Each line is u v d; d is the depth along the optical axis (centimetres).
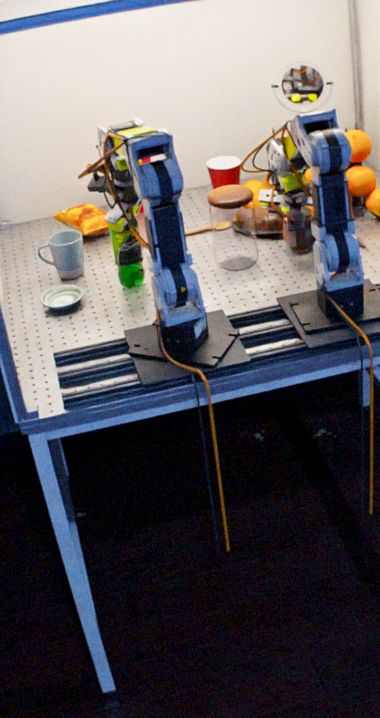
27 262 224.5
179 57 232.5
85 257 222.9
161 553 256.2
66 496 247.9
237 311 193.3
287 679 214.1
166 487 280.1
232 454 290.1
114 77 231.3
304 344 176.2
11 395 165.0
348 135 218.8
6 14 216.1
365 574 240.5
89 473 289.5
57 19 133.6
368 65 237.6
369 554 246.6
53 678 221.2
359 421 296.9
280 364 175.1
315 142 166.0
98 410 170.7
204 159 248.7
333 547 250.6
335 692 208.9
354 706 204.6
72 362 183.6
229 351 175.8
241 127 246.4
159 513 270.5
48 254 226.8
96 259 221.3
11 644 231.9
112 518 270.7
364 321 178.7
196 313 174.1
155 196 160.9
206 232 227.2
